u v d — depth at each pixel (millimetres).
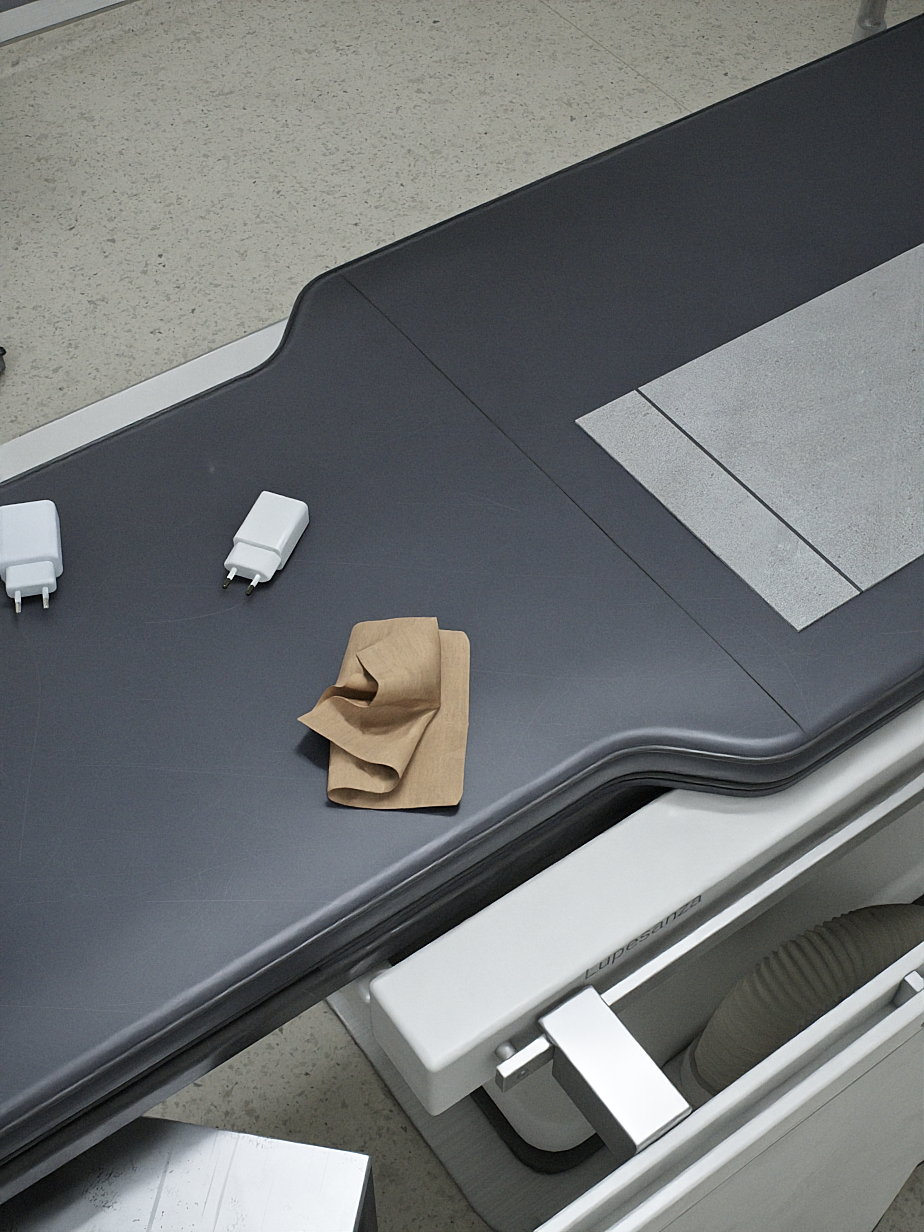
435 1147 1772
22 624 1121
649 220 1419
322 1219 1005
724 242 1401
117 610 1130
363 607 1135
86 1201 1009
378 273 1367
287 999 1009
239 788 1039
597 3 3275
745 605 1143
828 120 1518
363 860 1008
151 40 3160
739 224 1417
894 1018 1029
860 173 1467
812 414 1263
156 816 1025
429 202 2851
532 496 1206
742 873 1091
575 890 1061
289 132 2976
